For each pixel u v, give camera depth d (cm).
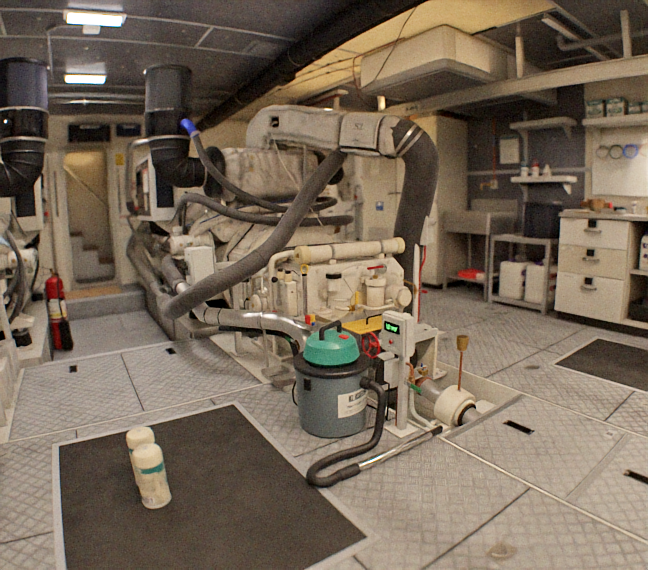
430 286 434.8
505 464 135.7
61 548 94.5
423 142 240.9
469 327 296.6
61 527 102.6
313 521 113.3
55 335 314.5
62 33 216.8
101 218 590.9
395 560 97.4
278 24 243.3
